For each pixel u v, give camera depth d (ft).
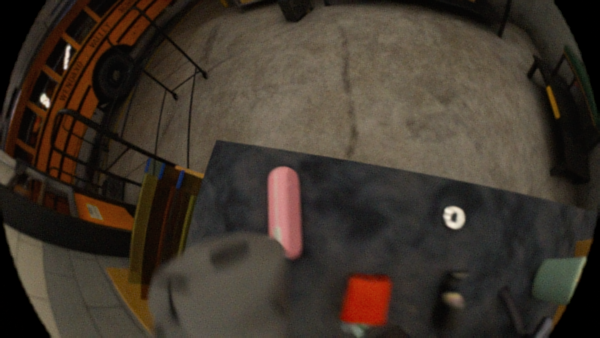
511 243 0.559
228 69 6.087
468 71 3.547
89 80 6.422
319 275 0.882
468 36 3.775
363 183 0.958
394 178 0.916
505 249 0.569
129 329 1.086
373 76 4.330
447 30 4.070
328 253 0.905
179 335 0.165
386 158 3.703
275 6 6.854
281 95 4.946
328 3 5.745
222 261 0.402
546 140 2.132
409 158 3.553
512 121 2.796
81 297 0.852
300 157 1.102
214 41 7.308
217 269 0.306
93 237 2.021
